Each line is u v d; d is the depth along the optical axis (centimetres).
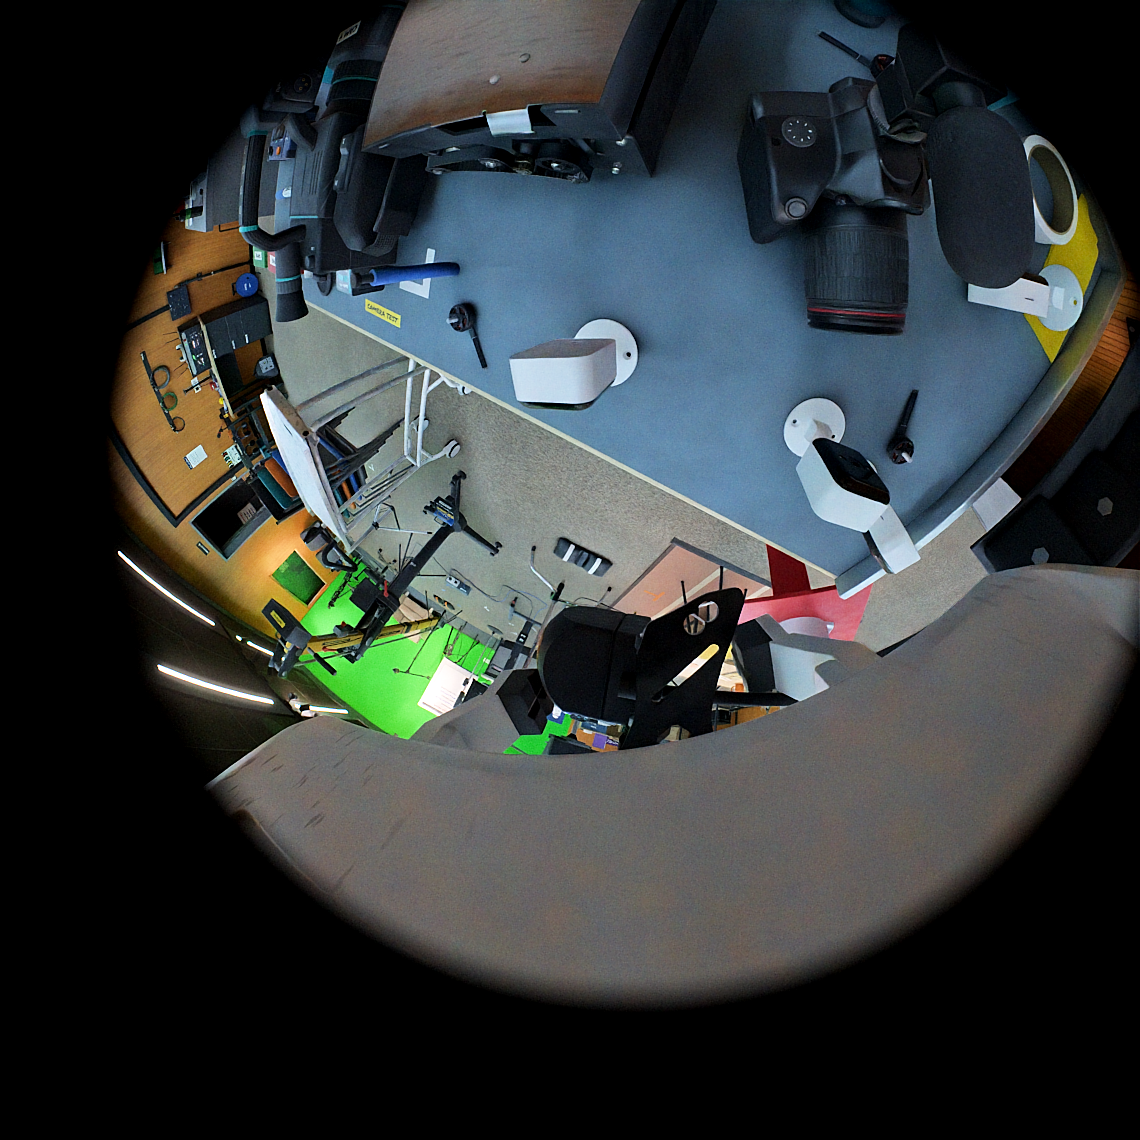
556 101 5.3
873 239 8.7
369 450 133.2
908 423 19.5
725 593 6.1
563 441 141.1
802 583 62.1
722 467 27.2
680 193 14.4
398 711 326.6
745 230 15.1
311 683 228.3
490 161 10.0
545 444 144.8
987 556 19.4
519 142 9.9
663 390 24.0
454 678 357.6
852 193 7.1
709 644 5.8
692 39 5.2
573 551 187.5
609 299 20.2
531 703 6.7
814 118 5.4
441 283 21.0
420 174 11.8
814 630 51.1
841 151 6.0
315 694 207.3
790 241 14.7
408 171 10.7
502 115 5.7
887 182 5.6
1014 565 15.0
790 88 7.1
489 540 218.1
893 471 22.6
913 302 13.9
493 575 259.0
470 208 16.4
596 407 26.3
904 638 196.1
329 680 279.9
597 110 5.7
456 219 17.0
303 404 53.6
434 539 168.9
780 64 5.9
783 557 71.1
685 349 21.5
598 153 11.3
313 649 64.2
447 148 8.7
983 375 14.2
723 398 23.2
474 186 15.1
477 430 149.5
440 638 474.9
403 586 138.0
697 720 5.2
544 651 7.2
